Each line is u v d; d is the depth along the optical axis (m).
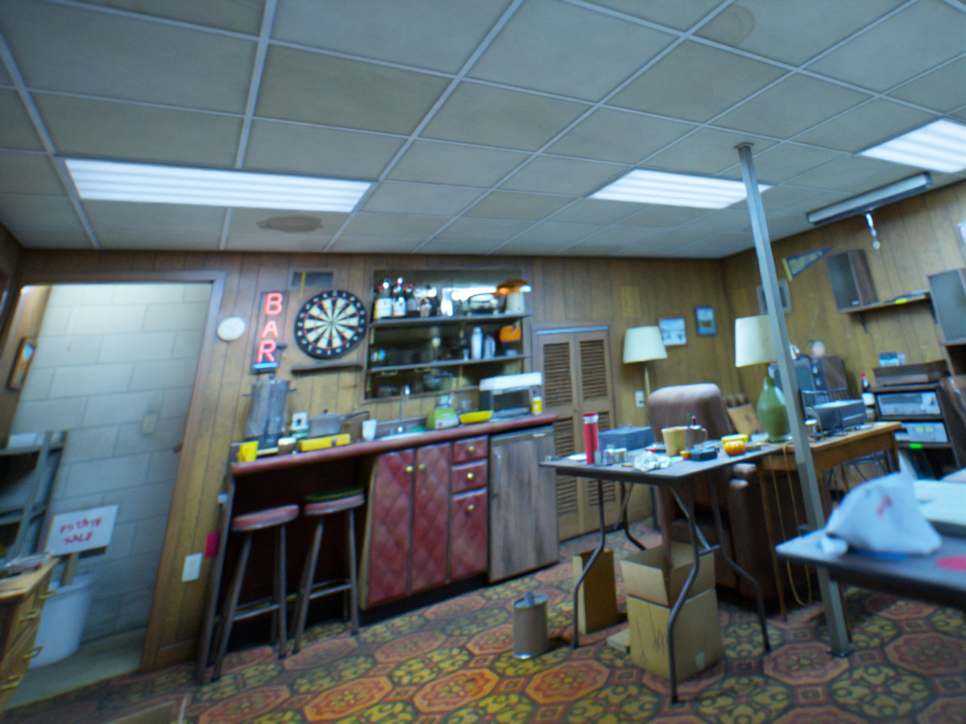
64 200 2.769
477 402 4.413
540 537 3.837
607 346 5.247
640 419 5.144
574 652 2.588
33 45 1.686
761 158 3.420
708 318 6.022
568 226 4.370
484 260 4.878
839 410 2.975
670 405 3.252
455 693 2.368
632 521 4.738
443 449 3.710
